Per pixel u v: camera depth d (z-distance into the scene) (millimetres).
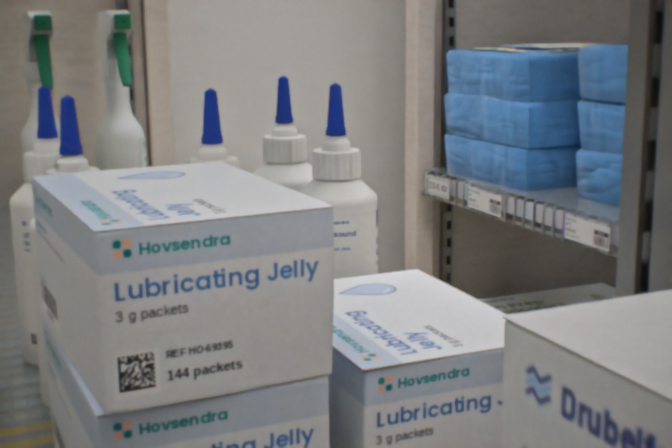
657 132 400
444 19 1347
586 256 1536
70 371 419
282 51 1407
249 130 1408
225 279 377
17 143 1151
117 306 361
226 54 1373
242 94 1394
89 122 1181
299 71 1423
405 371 422
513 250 1475
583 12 1449
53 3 1139
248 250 379
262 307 386
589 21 1456
